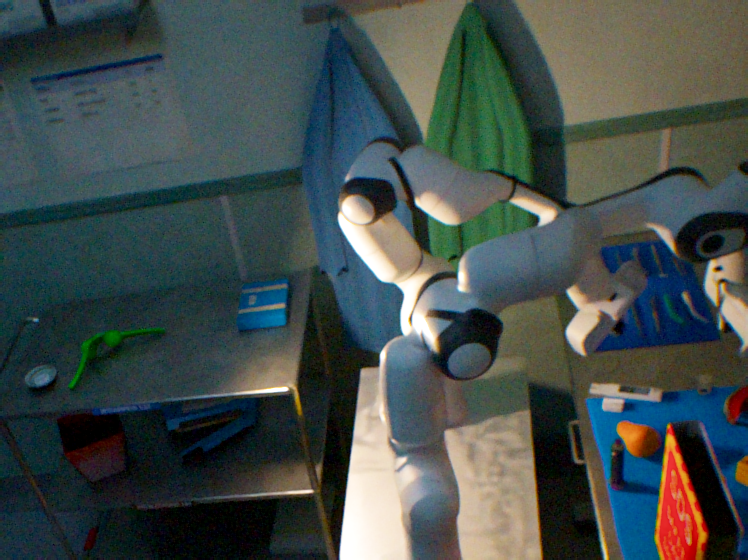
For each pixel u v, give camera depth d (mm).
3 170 2788
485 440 2256
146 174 2740
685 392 2125
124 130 2649
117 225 2874
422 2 2315
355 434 2377
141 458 2934
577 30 2313
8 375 3367
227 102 2557
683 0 2236
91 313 2895
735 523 1473
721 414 2052
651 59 2337
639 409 2119
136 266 2969
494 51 2297
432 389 1572
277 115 2564
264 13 2383
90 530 3398
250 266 2913
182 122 2610
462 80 2365
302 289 2722
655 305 2364
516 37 2343
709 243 1403
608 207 1490
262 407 2979
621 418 2112
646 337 2286
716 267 1491
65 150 2716
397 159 1901
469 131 2450
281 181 2692
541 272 1421
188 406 2956
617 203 1491
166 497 2778
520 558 1980
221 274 2948
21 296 3112
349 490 2239
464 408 2323
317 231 2702
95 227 2889
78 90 2585
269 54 2453
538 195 1898
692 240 1404
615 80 2384
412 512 1673
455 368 1468
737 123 2418
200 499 2742
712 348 2209
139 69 2521
